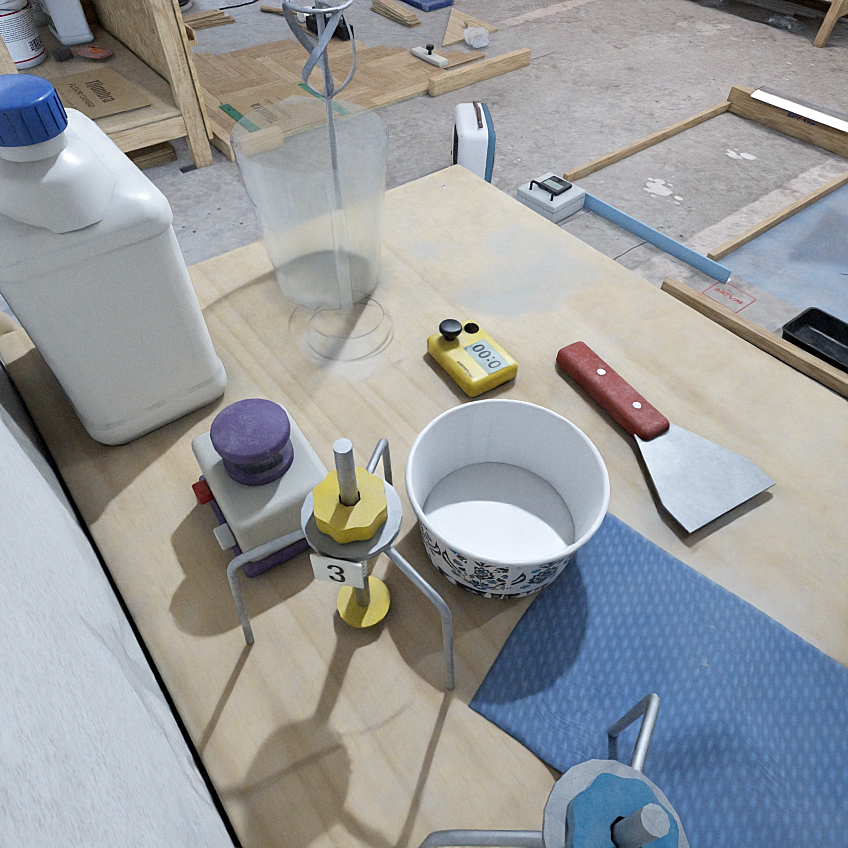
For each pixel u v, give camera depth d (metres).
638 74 3.099
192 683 0.431
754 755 0.401
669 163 2.535
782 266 2.092
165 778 0.301
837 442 0.577
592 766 0.280
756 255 2.131
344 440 0.316
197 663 0.440
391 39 3.353
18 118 0.377
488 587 0.454
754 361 0.645
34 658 0.213
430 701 0.425
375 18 3.548
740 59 3.217
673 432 0.567
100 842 0.180
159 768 0.300
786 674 0.441
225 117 2.705
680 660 0.444
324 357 0.640
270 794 0.389
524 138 2.665
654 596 0.476
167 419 0.569
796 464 0.560
